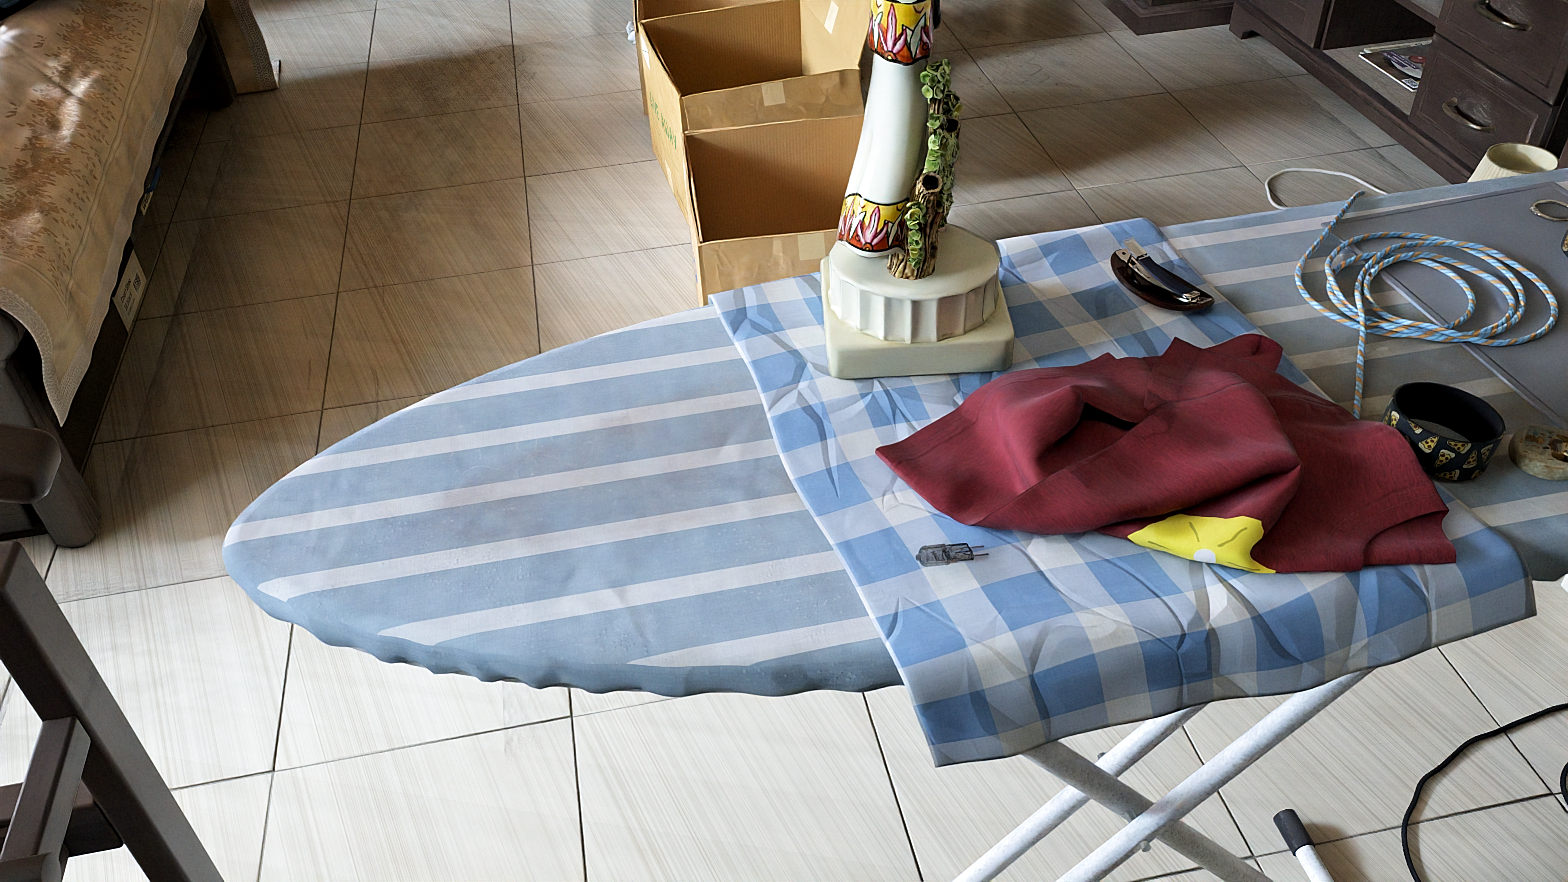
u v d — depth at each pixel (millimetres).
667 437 786
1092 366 803
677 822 1606
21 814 681
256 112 3302
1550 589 1842
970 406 786
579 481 757
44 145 2132
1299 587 661
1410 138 2756
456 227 2794
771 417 795
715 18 2876
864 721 1714
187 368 2423
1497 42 2468
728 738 1703
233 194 2958
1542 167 2286
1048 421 718
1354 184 2765
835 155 2510
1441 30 2619
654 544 713
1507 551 676
